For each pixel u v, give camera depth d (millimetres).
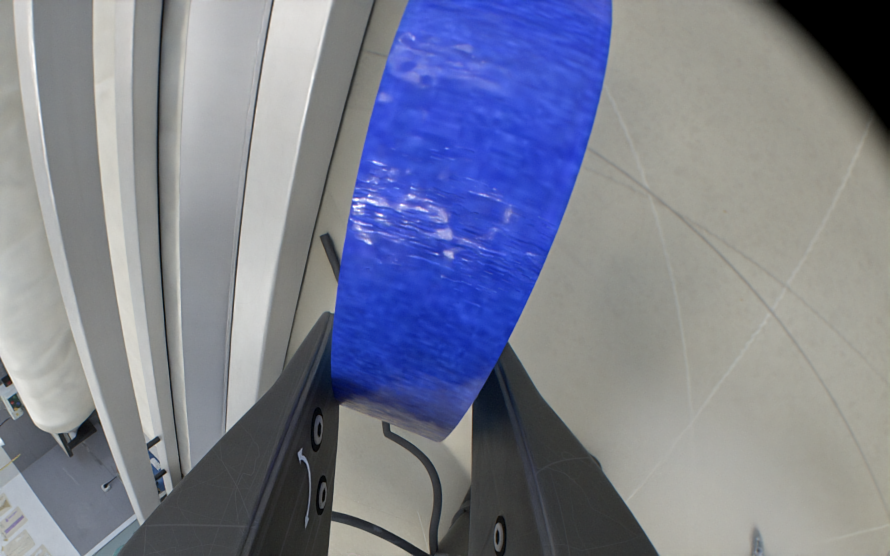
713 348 120
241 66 146
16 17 78
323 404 79
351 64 130
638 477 191
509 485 60
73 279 255
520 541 54
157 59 176
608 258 134
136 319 426
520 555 54
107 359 348
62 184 186
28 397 648
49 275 480
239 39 129
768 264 78
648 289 129
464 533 267
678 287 118
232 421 420
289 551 69
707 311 113
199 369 390
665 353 141
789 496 119
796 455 108
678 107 64
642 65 60
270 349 315
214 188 224
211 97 163
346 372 68
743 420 125
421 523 369
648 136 82
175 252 344
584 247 139
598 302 152
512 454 58
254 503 55
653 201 101
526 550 51
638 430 176
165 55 176
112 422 421
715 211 83
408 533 393
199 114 172
